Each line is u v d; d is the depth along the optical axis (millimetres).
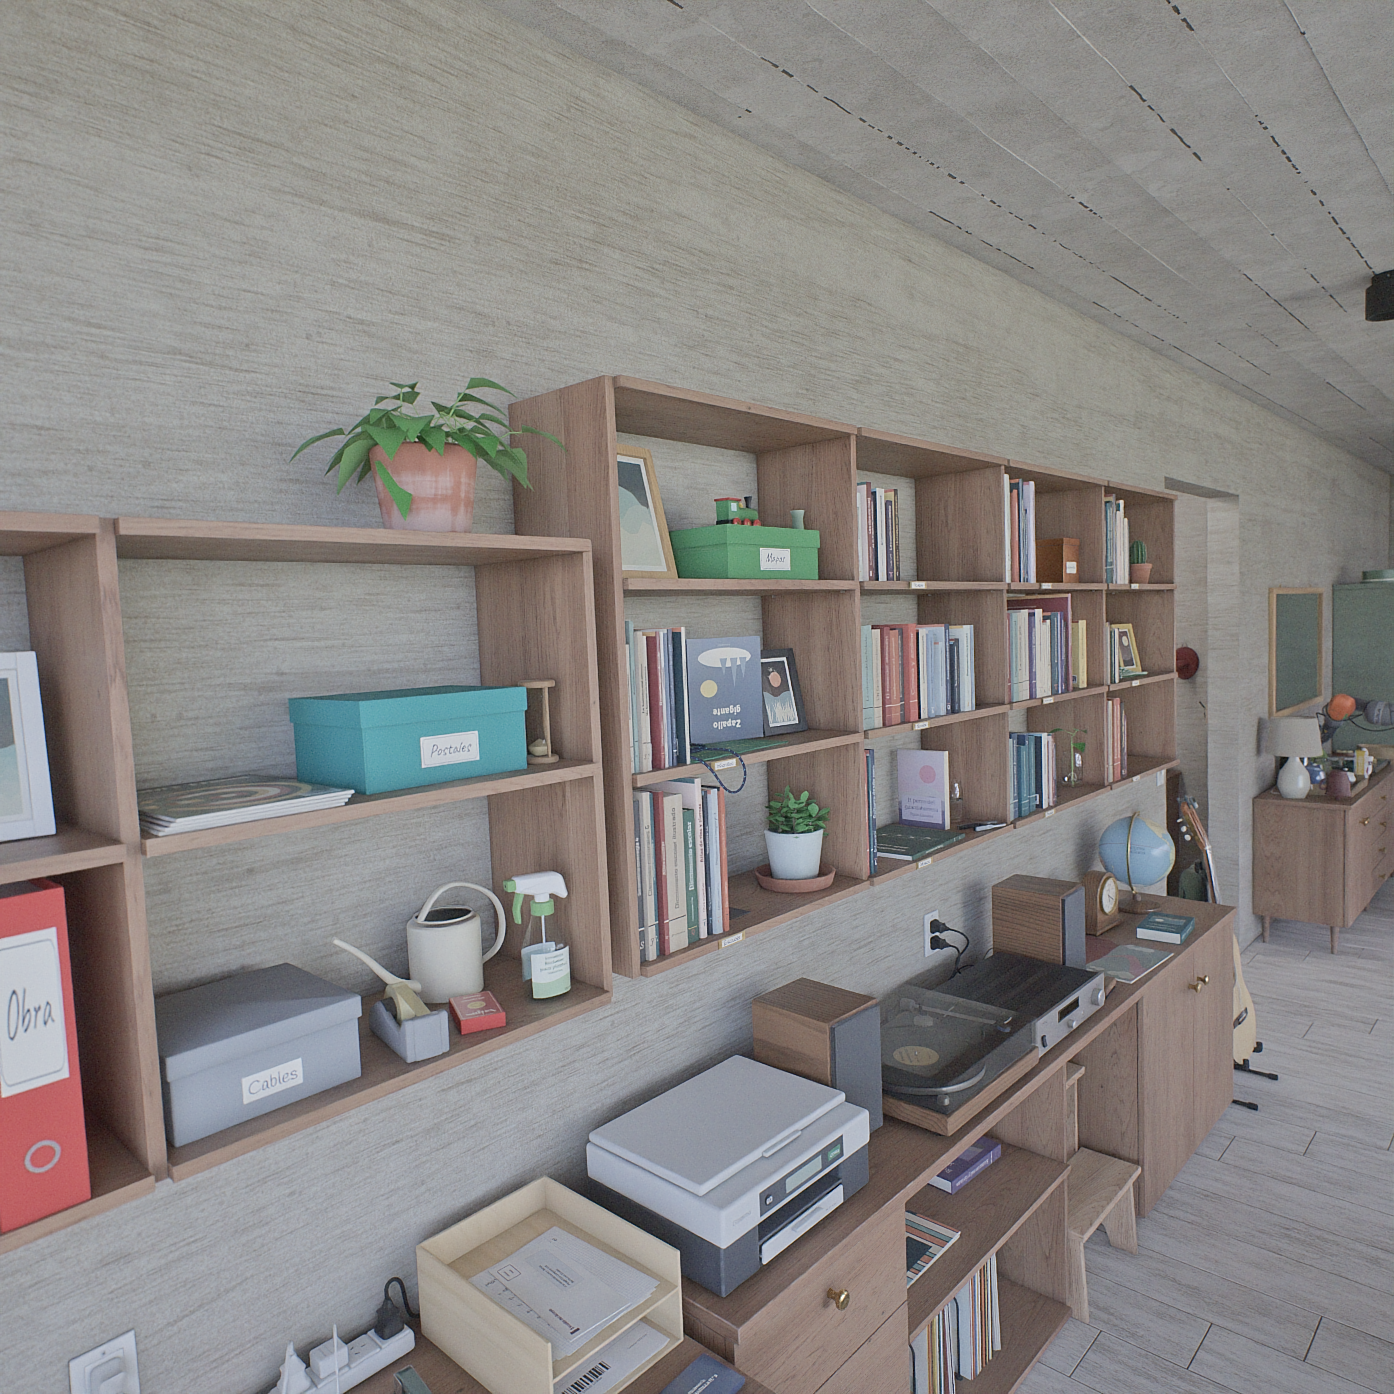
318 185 1435
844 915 2469
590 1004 1459
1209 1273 2716
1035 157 2272
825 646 2090
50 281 1193
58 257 1198
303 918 1441
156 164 1276
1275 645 5487
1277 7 1736
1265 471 5359
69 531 954
